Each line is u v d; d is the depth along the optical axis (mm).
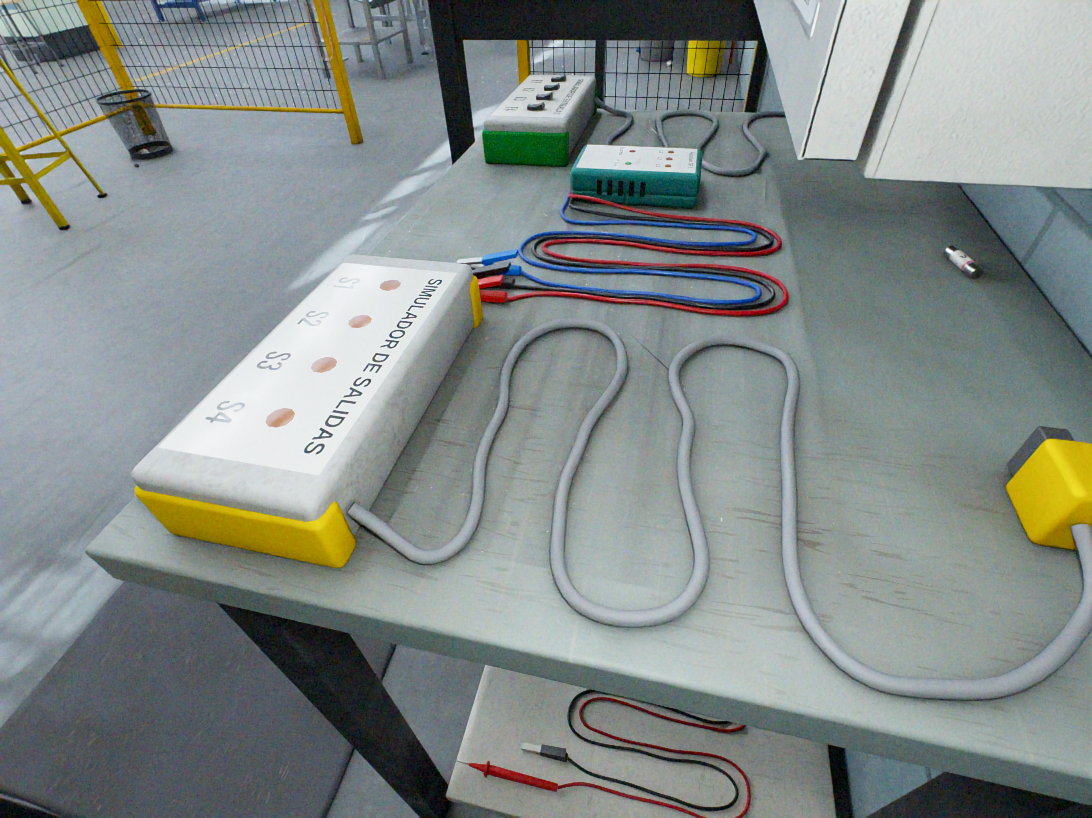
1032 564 256
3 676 979
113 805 828
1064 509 245
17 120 3672
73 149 3171
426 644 258
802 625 239
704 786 638
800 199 557
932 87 192
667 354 381
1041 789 212
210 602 1065
